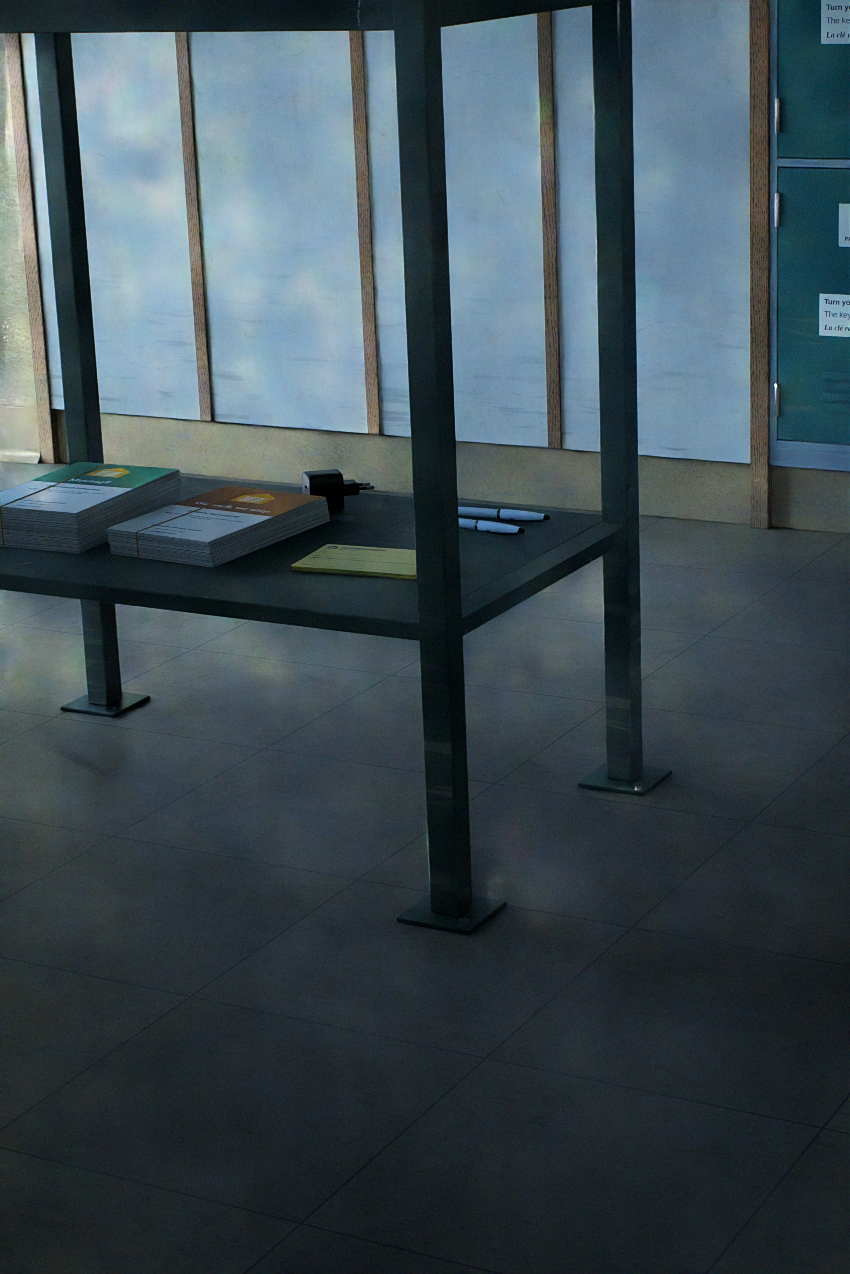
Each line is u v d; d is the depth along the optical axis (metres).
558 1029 2.212
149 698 3.155
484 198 3.923
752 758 2.862
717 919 2.429
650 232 3.804
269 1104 2.097
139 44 4.152
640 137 3.770
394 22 2.215
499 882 2.539
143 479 2.802
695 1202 1.916
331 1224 1.906
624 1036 2.193
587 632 3.360
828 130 3.626
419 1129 2.045
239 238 4.161
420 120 2.228
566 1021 2.226
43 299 4.390
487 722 3.020
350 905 2.497
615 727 2.778
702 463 3.880
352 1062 2.166
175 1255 1.871
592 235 3.852
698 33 3.682
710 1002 2.252
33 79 4.273
